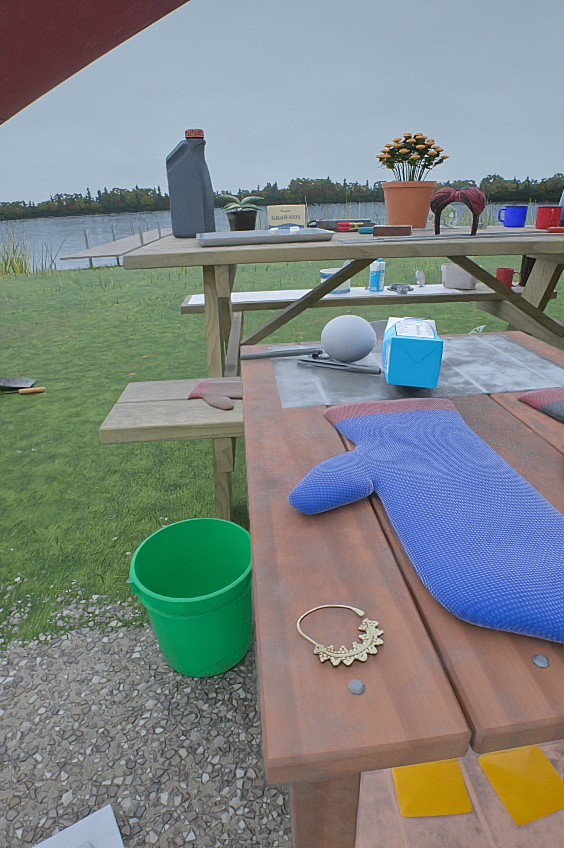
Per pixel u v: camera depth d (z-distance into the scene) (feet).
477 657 0.768
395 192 5.698
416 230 5.372
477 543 0.955
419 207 5.727
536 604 0.787
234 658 3.156
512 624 0.775
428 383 1.701
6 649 3.350
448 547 0.952
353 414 1.582
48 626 3.542
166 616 2.812
